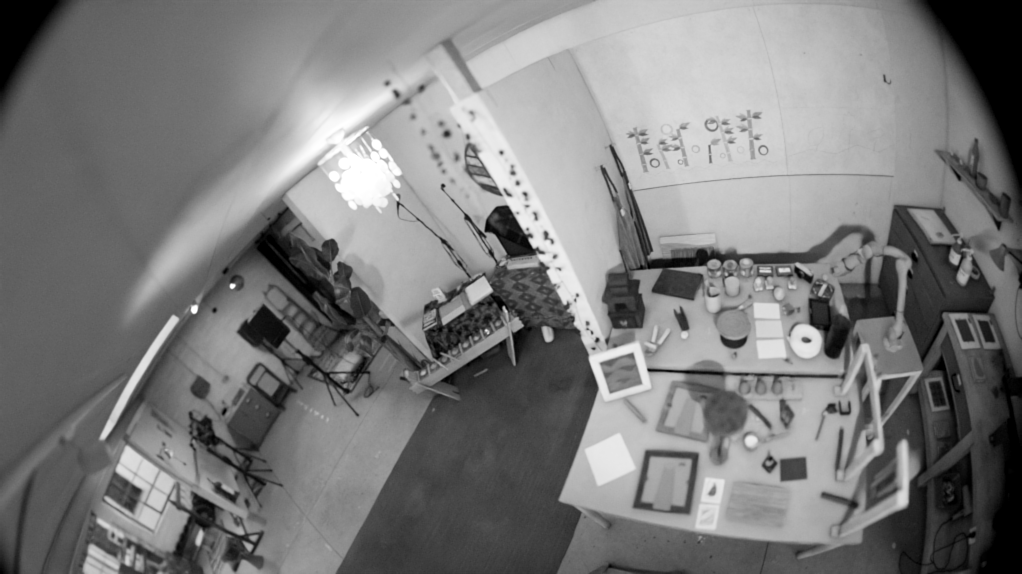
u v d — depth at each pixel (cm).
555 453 246.8
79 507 77.8
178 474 268.2
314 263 251.4
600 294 180.3
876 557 65.8
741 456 108.1
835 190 138.3
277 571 285.5
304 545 298.5
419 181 327.8
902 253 61.8
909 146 69.7
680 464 119.9
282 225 533.1
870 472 99.8
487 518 235.0
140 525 315.1
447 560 222.6
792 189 162.1
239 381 527.1
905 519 62.8
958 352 47.0
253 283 549.6
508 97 115.7
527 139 125.6
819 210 157.8
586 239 166.8
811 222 168.8
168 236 56.2
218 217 94.9
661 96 167.6
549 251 150.7
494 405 312.1
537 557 195.2
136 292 59.2
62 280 18.1
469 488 262.3
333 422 434.7
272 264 562.8
